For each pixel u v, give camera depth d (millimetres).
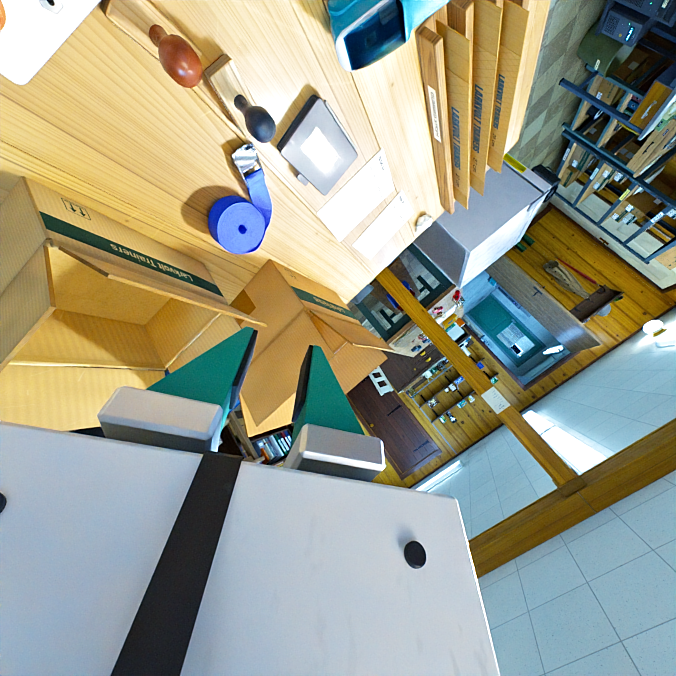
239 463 78
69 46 215
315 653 59
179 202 349
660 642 943
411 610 69
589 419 2748
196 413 85
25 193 246
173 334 437
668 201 2561
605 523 1524
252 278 528
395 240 737
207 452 77
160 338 444
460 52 360
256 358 514
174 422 82
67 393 312
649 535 1297
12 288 229
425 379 5235
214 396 96
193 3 235
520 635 1293
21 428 66
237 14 254
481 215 1352
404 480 5251
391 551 77
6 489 59
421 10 274
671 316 3801
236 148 340
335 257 636
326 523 76
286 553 68
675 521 1273
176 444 85
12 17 174
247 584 62
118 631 52
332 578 68
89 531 59
